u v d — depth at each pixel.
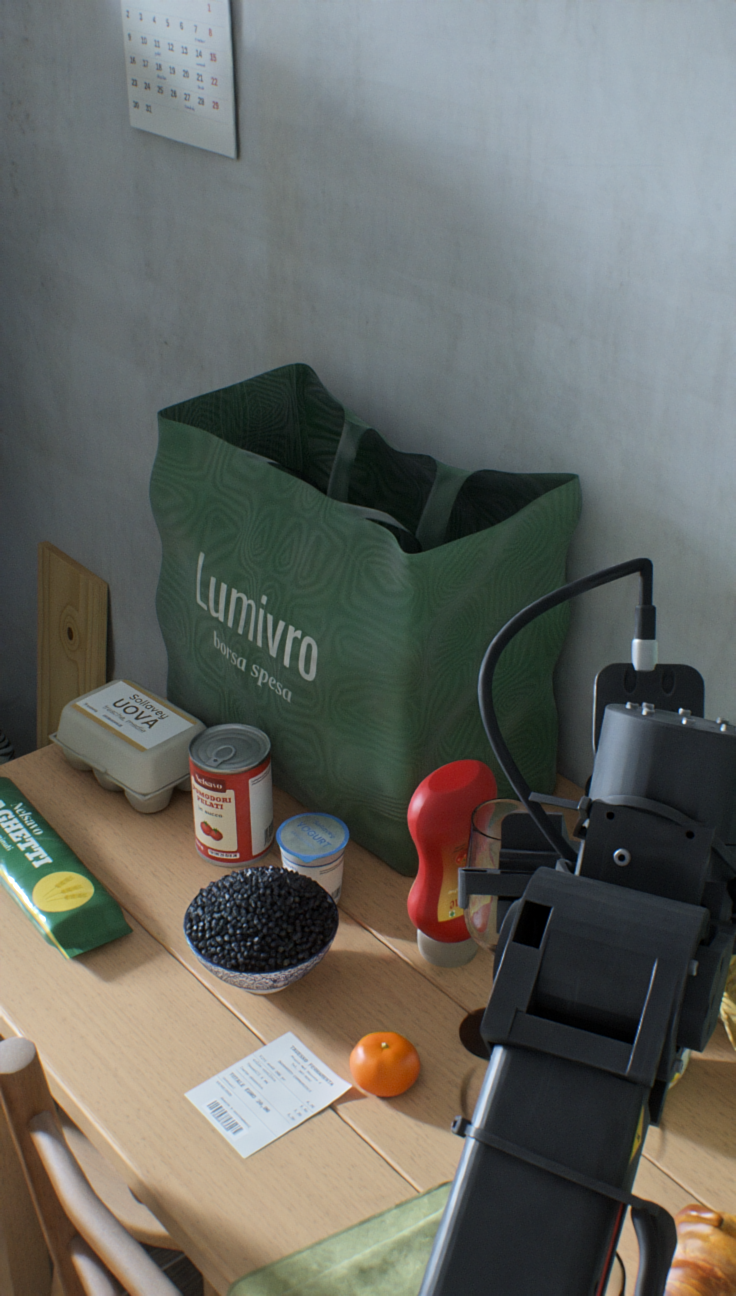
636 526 1.361
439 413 1.527
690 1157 1.129
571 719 1.516
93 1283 1.139
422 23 1.375
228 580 1.431
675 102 1.187
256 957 1.229
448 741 1.394
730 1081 1.193
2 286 2.212
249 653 1.426
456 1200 0.485
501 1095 0.498
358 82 1.466
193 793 1.406
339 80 1.486
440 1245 0.479
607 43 1.217
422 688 1.306
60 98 1.904
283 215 1.626
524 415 1.429
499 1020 0.505
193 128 1.683
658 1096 0.532
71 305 2.065
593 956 0.511
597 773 0.594
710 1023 0.534
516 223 1.360
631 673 0.667
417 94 1.407
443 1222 0.484
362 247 1.541
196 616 1.490
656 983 0.501
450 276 1.454
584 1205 0.475
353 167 1.512
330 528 1.335
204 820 1.405
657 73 1.190
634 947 0.509
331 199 1.553
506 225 1.371
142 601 2.185
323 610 1.334
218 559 1.439
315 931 1.247
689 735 0.568
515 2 1.280
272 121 1.585
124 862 1.428
